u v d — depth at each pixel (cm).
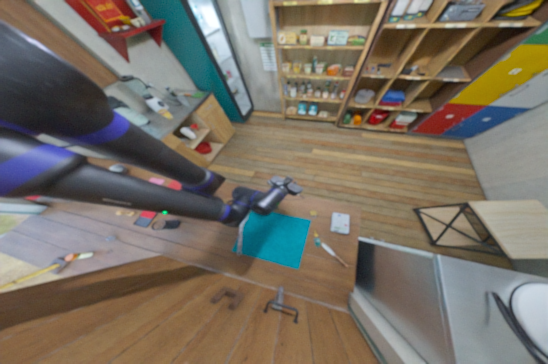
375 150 221.1
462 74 148.7
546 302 30.6
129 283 48.3
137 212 90.7
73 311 34.3
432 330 34.2
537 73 126.3
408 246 149.9
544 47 112.3
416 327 37.9
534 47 113.4
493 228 102.2
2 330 27.3
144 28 121.8
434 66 149.5
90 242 82.3
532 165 143.8
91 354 26.6
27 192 19.0
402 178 192.7
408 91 187.1
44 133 21.2
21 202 92.6
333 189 189.7
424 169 198.3
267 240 77.2
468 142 212.8
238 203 56.2
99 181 24.2
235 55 193.2
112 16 119.5
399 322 43.1
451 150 212.9
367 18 139.1
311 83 214.3
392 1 107.3
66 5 100.3
